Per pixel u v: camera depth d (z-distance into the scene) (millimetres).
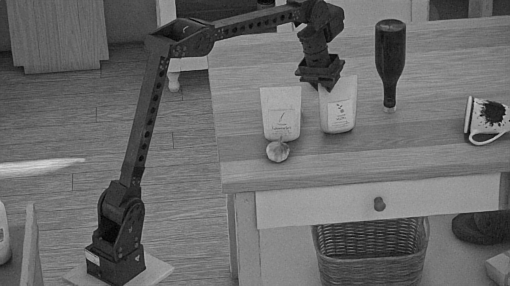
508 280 3936
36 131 5180
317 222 3549
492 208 3566
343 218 3549
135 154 3109
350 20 5217
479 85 3778
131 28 5659
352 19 5216
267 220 3535
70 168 4972
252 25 3297
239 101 3763
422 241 3976
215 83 3844
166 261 4513
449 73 3835
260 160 3529
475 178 3515
